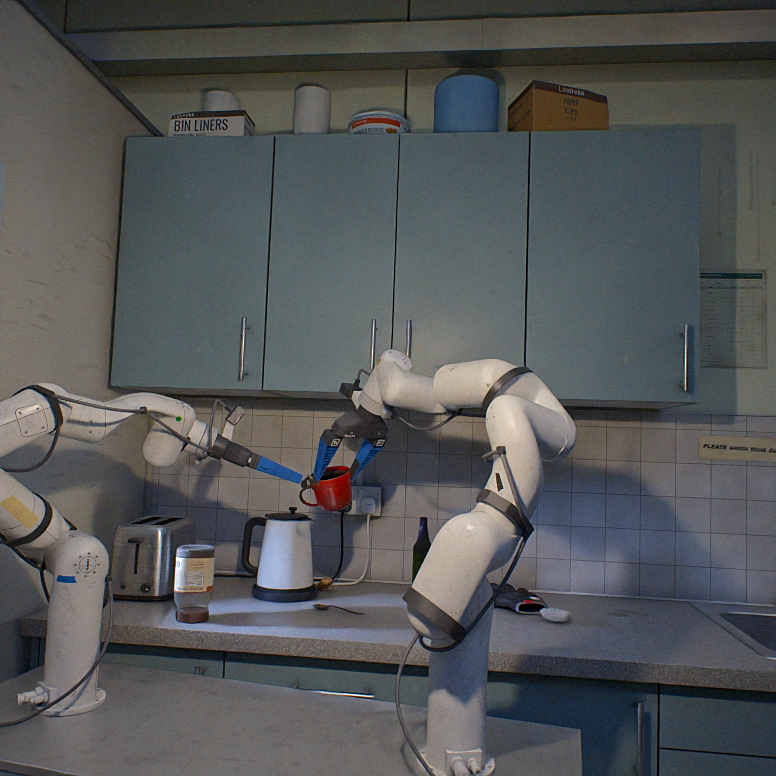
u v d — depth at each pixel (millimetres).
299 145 1885
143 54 2202
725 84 2085
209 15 2295
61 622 1245
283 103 2242
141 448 2157
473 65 2164
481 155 1826
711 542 1982
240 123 1958
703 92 2090
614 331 1752
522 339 1777
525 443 1022
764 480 1979
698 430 2010
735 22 1996
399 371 1375
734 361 2018
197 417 2185
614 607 1870
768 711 1406
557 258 1782
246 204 1890
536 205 1799
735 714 1412
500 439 1041
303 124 2066
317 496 1581
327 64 2189
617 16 2037
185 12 2306
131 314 1904
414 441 2101
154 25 2315
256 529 2136
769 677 1373
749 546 1970
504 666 1433
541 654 1431
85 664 1258
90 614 1267
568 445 1109
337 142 1874
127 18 2329
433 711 1070
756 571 1963
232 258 1883
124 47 2211
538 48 2058
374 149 1860
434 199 1831
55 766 1041
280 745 1138
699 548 1985
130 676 1429
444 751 1050
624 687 1440
